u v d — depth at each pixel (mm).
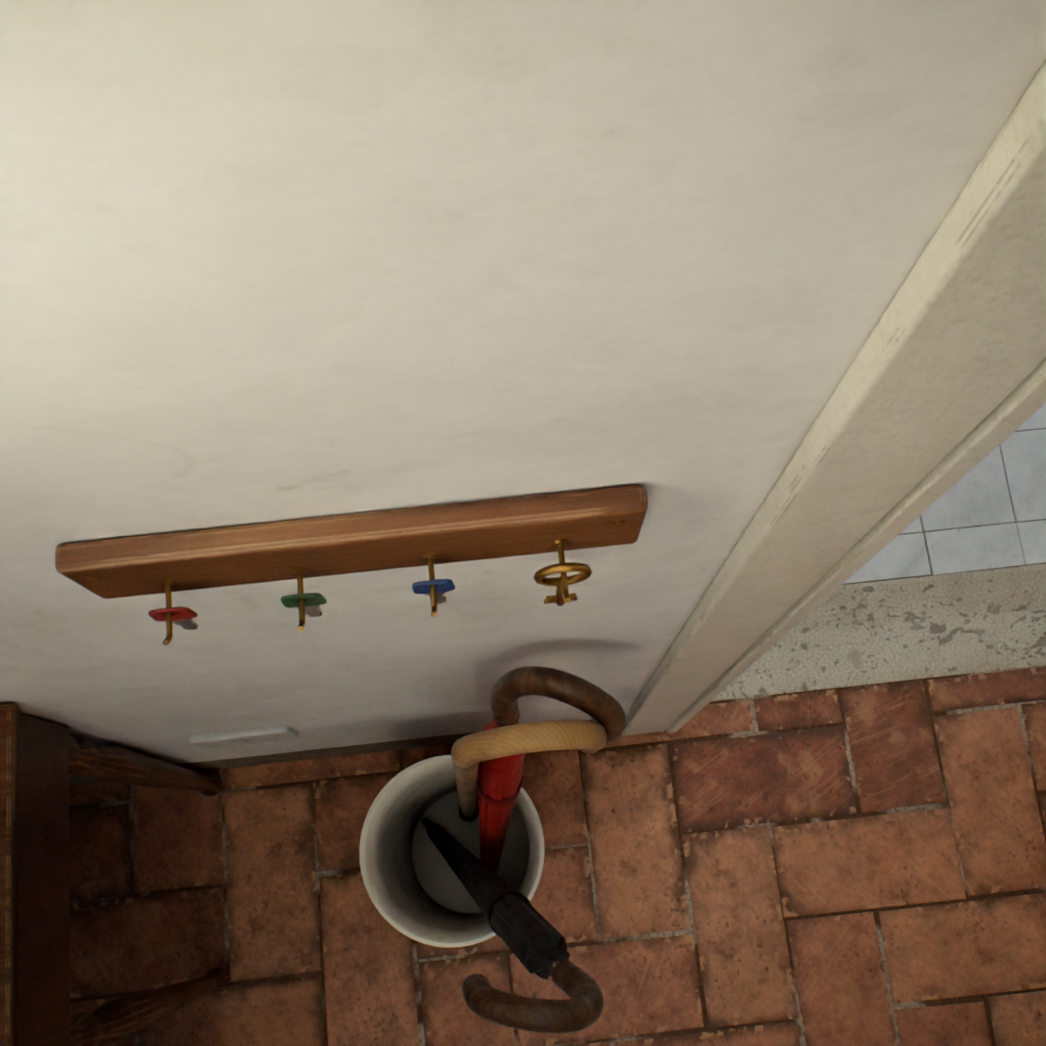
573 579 665
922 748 1834
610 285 394
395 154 309
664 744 1837
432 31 265
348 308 390
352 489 574
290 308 386
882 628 1881
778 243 378
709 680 1292
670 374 475
